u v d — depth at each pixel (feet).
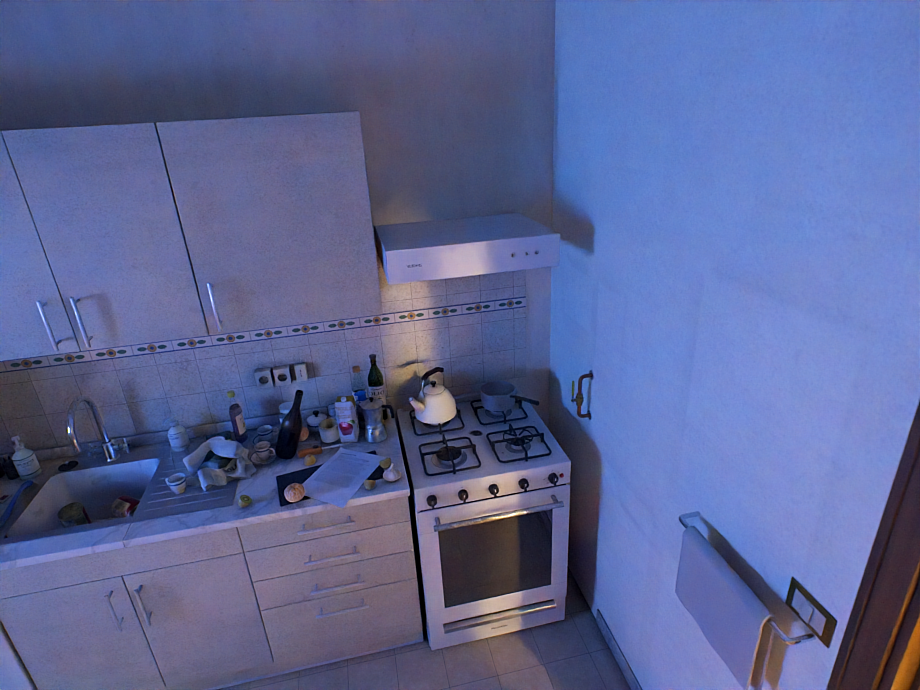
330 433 7.206
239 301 6.036
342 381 7.817
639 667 6.735
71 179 5.258
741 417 4.261
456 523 6.443
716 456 4.640
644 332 5.537
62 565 5.895
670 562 5.643
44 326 5.706
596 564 7.684
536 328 8.193
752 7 3.615
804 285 3.498
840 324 3.276
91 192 5.335
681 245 4.728
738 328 4.159
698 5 4.120
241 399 7.594
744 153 3.858
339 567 6.714
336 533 6.509
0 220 5.262
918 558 2.937
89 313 5.752
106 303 5.750
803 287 3.508
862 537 3.325
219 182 5.541
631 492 6.307
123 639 6.433
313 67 6.276
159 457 7.200
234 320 6.104
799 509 3.797
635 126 5.193
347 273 6.174
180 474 6.520
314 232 5.927
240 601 6.588
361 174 5.803
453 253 5.910
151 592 6.268
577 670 7.283
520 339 8.176
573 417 7.797
